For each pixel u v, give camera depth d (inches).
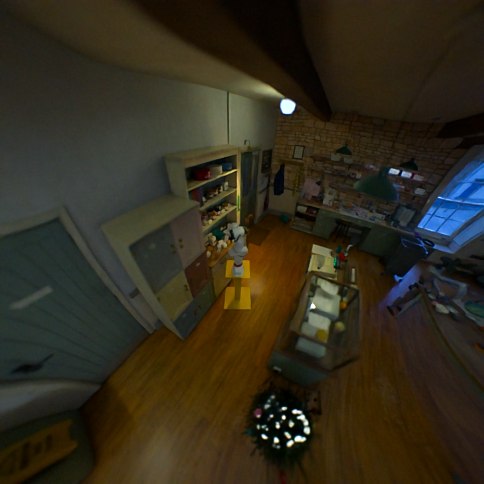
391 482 44.87
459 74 36.07
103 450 47.06
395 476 45.58
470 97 50.78
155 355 75.73
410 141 101.68
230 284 116.96
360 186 40.74
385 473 45.61
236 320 95.06
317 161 149.08
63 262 39.88
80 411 53.44
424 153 100.49
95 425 50.89
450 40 24.44
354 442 49.05
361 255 143.82
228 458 46.00
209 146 81.85
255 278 121.92
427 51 27.39
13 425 40.87
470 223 112.92
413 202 121.02
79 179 38.22
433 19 21.96
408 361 69.38
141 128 48.94
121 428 50.43
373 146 118.05
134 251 41.33
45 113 28.46
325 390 63.49
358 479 44.36
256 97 91.97
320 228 157.28
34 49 26.35
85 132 35.43
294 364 53.94
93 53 29.43
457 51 28.64
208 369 72.61
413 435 51.24
